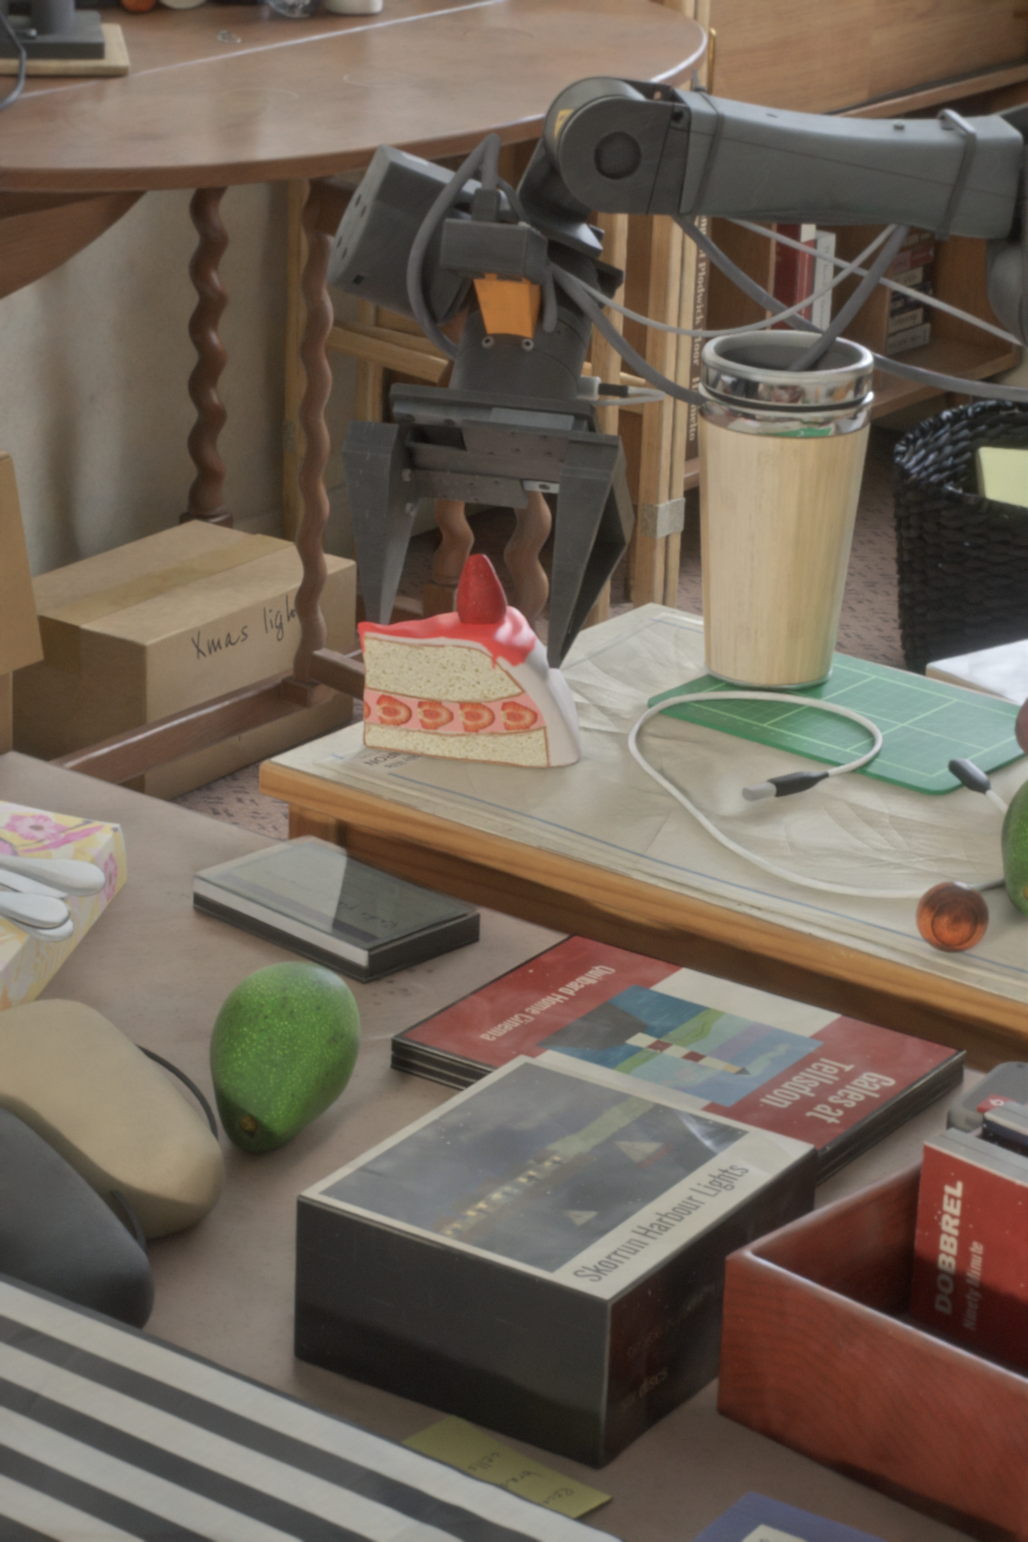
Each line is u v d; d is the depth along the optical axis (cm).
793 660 202.0
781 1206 139.5
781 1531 123.5
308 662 377.2
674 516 411.2
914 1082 157.8
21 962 163.1
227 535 403.1
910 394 472.6
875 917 176.6
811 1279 136.8
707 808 188.2
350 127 318.6
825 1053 160.0
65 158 304.2
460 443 195.1
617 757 194.1
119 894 176.0
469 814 186.5
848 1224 137.6
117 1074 149.8
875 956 173.1
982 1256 138.4
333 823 191.6
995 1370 127.0
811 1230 136.0
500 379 192.3
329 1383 136.8
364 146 312.5
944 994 171.0
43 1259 136.8
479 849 185.0
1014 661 220.9
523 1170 138.4
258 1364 137.9
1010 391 208.4
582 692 202.5
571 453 189.5
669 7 391.2
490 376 192.4
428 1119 141.9
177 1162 144.6
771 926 175.9
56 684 379.6
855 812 188.4
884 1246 139.7
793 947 175.3
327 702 398.3
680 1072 157.9
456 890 189.0
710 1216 135.7
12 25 339.6
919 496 400.7
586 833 184.6
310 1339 137.6
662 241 399.3
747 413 196.7
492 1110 142.7
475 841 185.0
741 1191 137.5
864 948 173.6
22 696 382.7
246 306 428.2
